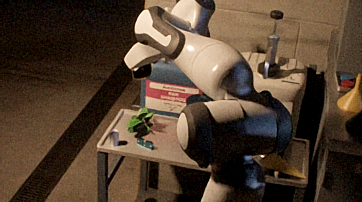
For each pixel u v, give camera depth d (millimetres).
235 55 1070
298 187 1704
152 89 2007
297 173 1724
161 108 2033
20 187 2710
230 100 1041
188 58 1152
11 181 2747
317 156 1874
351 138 1570
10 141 3071
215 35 2212
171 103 2015
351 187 1632
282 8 2103
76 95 3609
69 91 3652
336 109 1724
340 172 1618
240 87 1049
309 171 2091
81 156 2992
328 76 1944
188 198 2512
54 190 2711
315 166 1883
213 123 996
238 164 1015
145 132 1912
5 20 4760
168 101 2014
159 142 1862
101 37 4530
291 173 1722
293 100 1906
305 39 2136
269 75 1896
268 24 2143
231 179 1002
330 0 2047
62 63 4035
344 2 1979
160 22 1259
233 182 999
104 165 1830
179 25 1334
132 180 2832
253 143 1016
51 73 3876
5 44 4287
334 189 1648
